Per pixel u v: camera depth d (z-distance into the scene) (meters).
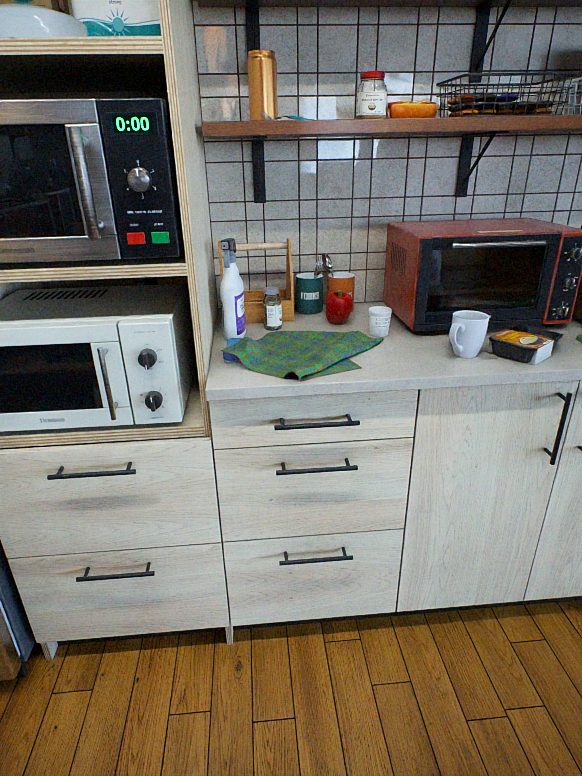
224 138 1.393
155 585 1.370
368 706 1.348
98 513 1.250
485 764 1.215
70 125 0.899
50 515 1.240
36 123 0.893
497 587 1.490
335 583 1.425
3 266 1.034
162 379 1.124
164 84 1.248
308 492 1.278
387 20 1.350
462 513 1.353
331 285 1.550
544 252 1.300
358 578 1.425
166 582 1.368
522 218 1.531
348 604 1.467
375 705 1.350
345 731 1.291
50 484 1.201
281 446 1.212
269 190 1.510
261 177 1.486
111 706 1.362
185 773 1.211
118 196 0.956
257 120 1.267
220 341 1.368
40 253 0.988
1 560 1.312
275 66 1.232
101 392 1.126
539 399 1.217
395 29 1.361
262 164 1.471
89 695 1.391
